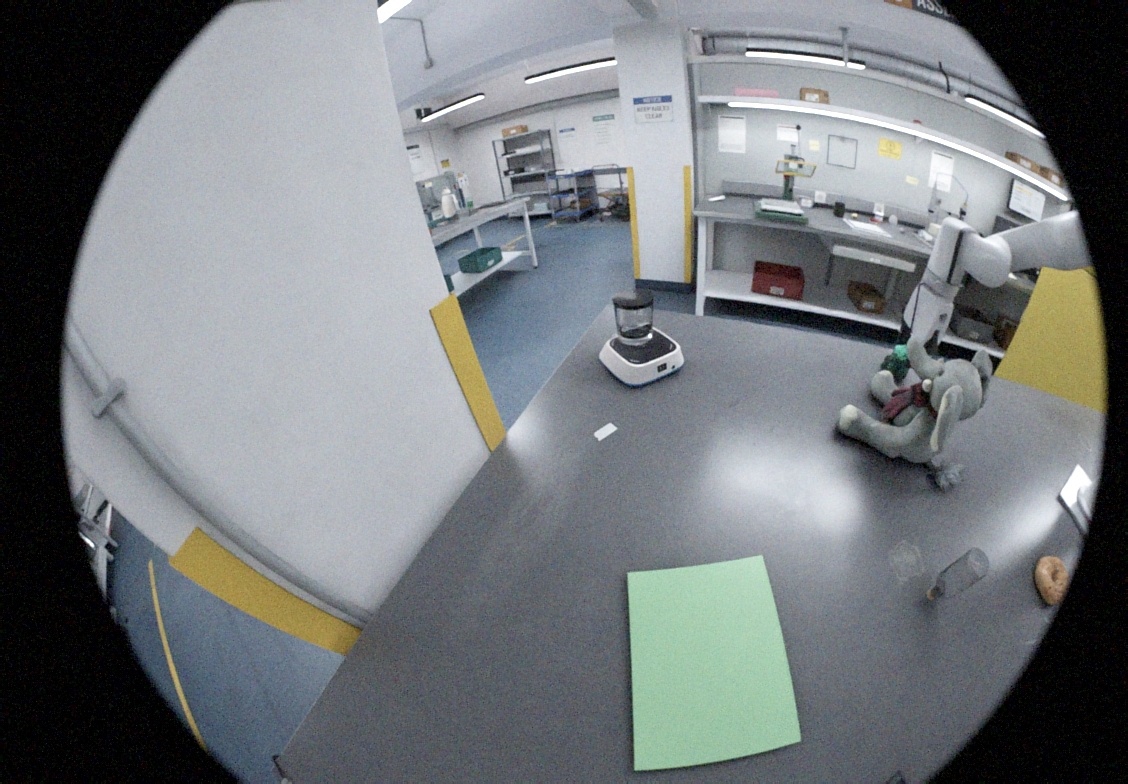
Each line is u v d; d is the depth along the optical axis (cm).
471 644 31.9
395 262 37.6
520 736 23.3
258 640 85.3
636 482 48.0
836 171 178.9
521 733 23.6
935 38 65.6
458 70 220.2
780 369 63.0
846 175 176.7
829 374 59.6
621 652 30.2
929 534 30.4
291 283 25.9
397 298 39.3
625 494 46.7
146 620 66.6
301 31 14.7
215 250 17.6
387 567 42.5
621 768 20.0
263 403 25.1
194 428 18.1
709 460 49.1
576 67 318.9
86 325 7.1
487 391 59.9
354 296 33.4
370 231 33.1
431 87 243.8
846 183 180.4
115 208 7.2
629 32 159.9
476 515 46.5
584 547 41.1
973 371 28.0
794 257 239.6
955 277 34.4
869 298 191.8
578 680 28.2
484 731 23.7
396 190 34.6
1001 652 13.0
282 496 27.5
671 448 52.0
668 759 19.6
